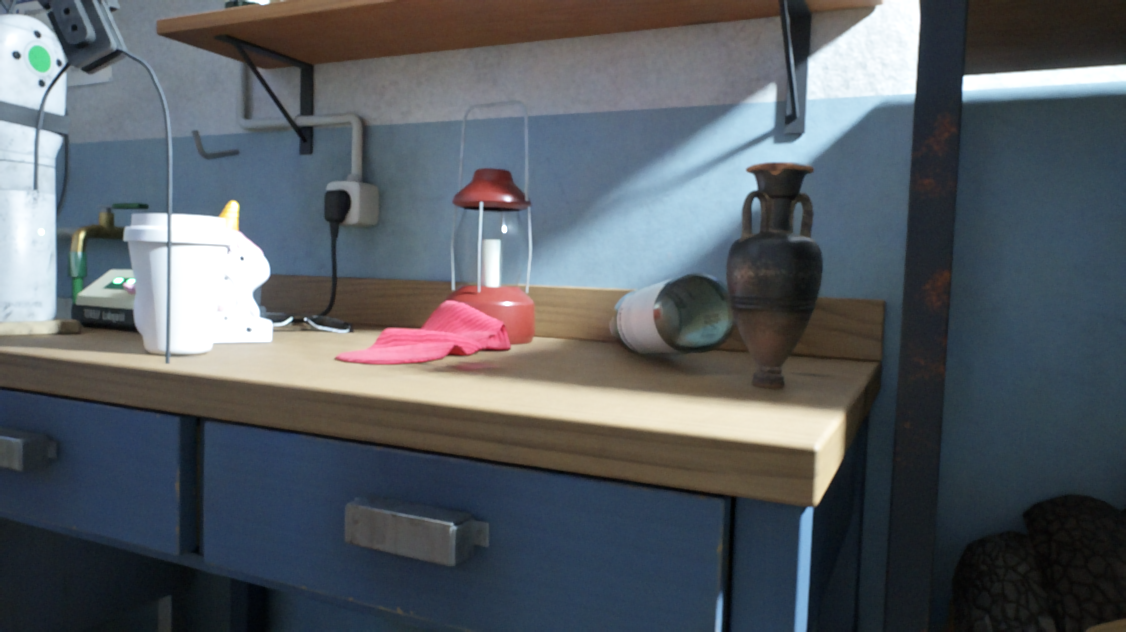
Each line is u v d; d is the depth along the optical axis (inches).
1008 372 33.63
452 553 19.94
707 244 38.90
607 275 41.20
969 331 34.20
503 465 20.42
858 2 34.72
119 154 56.71
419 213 46.01
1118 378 31.99
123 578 46.81
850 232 36.08
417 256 46.19
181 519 25.68
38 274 34.45
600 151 41.09
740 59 37.87
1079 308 32.46
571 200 41.90
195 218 28.05
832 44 36.10
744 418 19.64
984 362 34.00
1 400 29.31
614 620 19.20
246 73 50.85
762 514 18.22
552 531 19.82
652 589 18.76
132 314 36.74
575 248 41.91
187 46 53.42
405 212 46.42
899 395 21.99
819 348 36.10
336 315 47.90
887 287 35.51
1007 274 33.51
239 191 51.93
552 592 19.89
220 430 24.59
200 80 53.03
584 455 18.98
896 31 34.95
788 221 25.21
